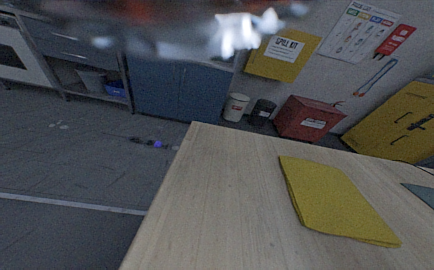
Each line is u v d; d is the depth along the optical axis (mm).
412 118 1446
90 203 767
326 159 286
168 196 151
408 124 1463
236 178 192
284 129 1778
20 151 926
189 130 264
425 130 1341
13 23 1040
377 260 144
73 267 568
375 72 1668
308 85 1823
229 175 194
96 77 1428
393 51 1481
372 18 1331
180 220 134
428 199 245
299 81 1794
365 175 269
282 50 1334
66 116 1309
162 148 1238
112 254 623
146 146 1216
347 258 139
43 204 718
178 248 117
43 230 638
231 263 116
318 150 310
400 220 195
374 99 1902
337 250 143
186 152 213
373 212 186
